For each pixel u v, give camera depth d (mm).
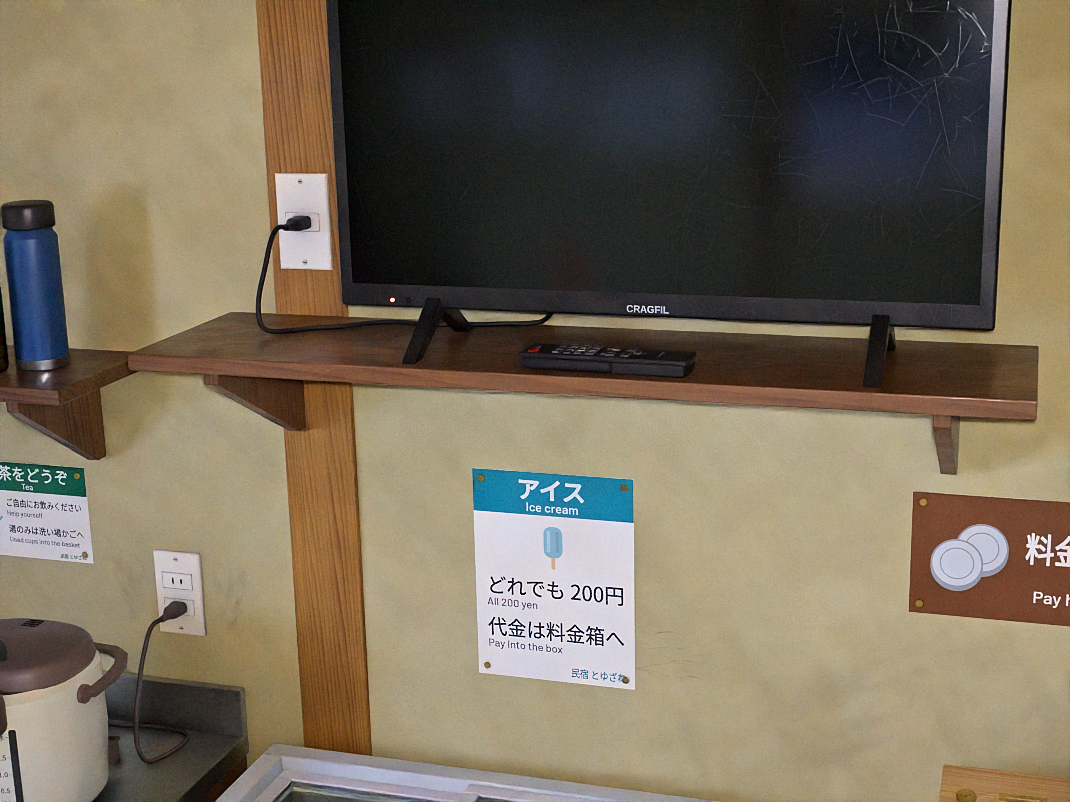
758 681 1948
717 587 1934
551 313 1899
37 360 1991
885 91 1585
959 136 1574
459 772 2040
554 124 1696
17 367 2007
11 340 2155
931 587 1851
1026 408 1519
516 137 1712
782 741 1958
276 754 2100
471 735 2090
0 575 2260
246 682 2177
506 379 1674
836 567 1882
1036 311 1740
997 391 1554
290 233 1975
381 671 2108
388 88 1742
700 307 1698
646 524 1941
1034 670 1840
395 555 2058
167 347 1835
